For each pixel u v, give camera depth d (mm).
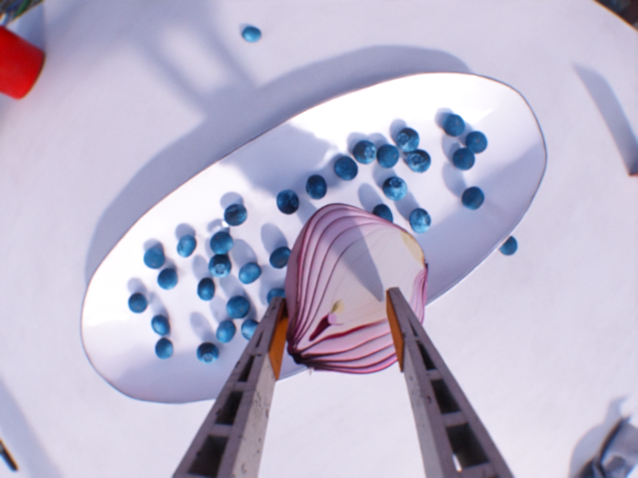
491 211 181
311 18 213
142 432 219
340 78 211
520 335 200
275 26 214
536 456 196
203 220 198
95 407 223
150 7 223
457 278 170
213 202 195
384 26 209
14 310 232
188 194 187
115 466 222
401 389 206
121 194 221
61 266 226
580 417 193
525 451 197
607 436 188
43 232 228
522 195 173
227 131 216
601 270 195
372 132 192
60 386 227
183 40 219
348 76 210
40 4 241
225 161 182
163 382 192
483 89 176
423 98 184
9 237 233
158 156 219
